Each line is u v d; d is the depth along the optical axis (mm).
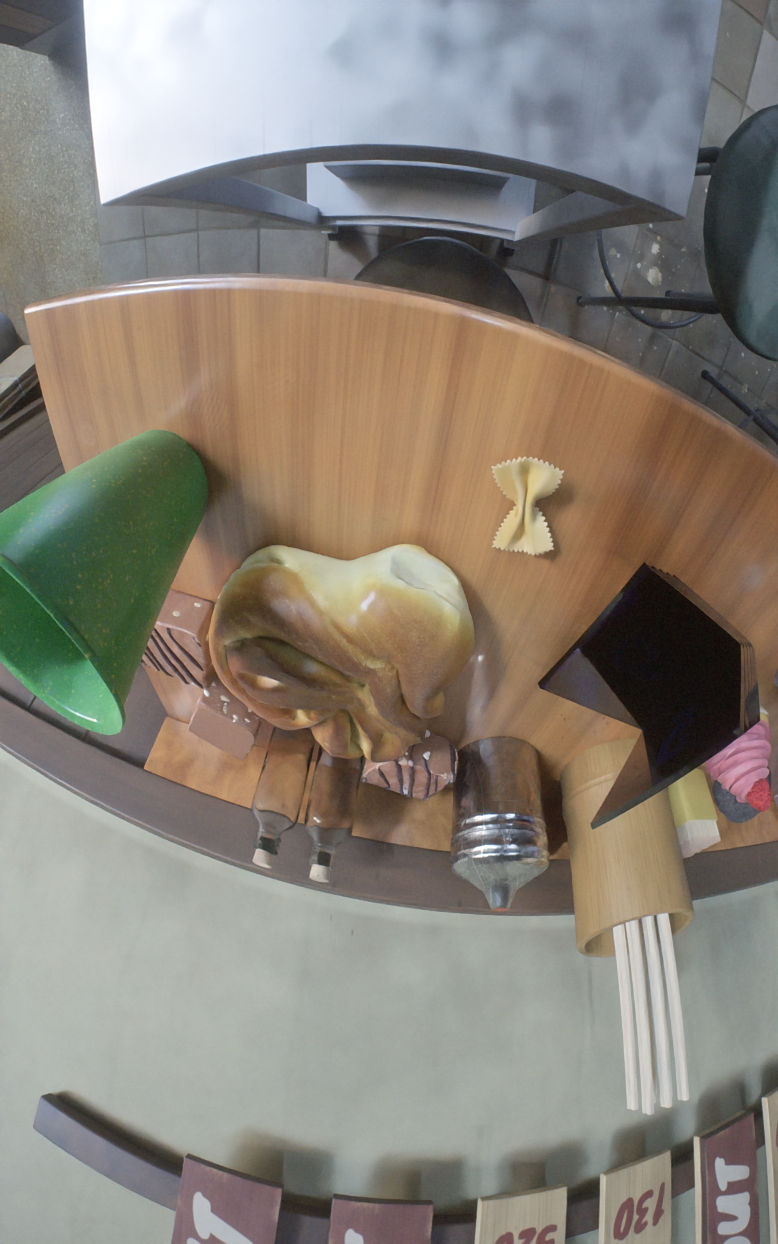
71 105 426
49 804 251
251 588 167
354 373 131
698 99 106
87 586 87
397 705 183
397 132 159
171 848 267
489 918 278
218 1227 86
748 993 215
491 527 166
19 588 105
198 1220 85
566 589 182
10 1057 112
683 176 140
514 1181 138
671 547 157
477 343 119
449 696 248
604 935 236
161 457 132
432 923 271
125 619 102
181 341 124
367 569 164
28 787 251
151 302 113
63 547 82
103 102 124
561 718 253
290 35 118
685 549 157
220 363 130
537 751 284
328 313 117
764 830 325
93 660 84
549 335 116
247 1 99
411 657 162
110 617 94
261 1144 142
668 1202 96
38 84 353
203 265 772
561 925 276
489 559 177
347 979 233
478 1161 150
